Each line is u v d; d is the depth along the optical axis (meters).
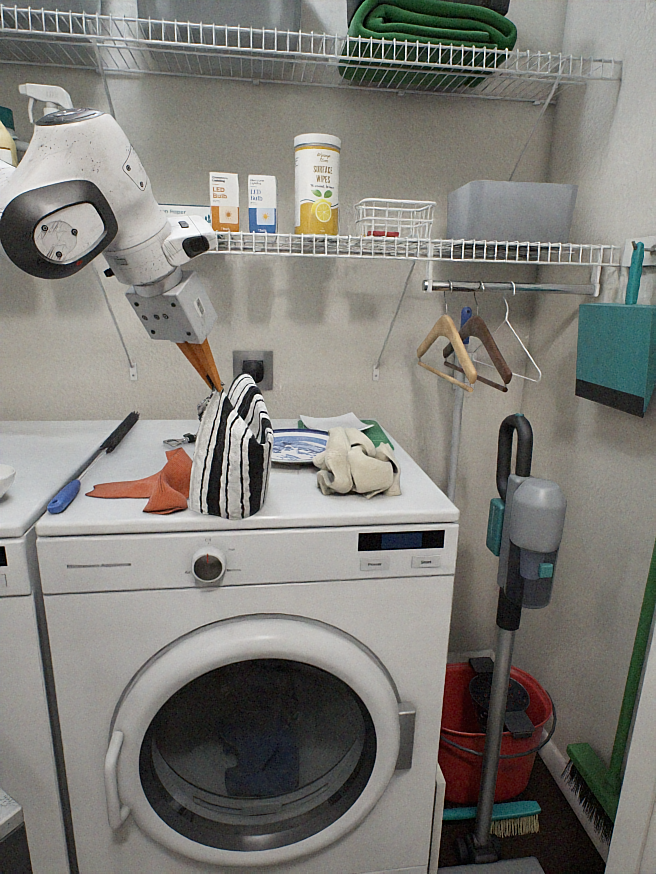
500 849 1.307
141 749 0.916
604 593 1.332
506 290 1.293
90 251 0.564
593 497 1.371
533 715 1.551
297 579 0.911
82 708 0.925
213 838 0.996
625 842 0.964
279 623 0.913
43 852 0.992
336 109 1.450
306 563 0.906
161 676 0.884
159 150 1.420
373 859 1.103
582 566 1.421
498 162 1.540
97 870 1.018
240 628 0.899
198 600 0.902
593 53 1.349
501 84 1.488
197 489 0.857
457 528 0.927
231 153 1.444
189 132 1.418
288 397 1.635
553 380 1.549
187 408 1.604
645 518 1.188
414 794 1.073
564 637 1.509
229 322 1.556
